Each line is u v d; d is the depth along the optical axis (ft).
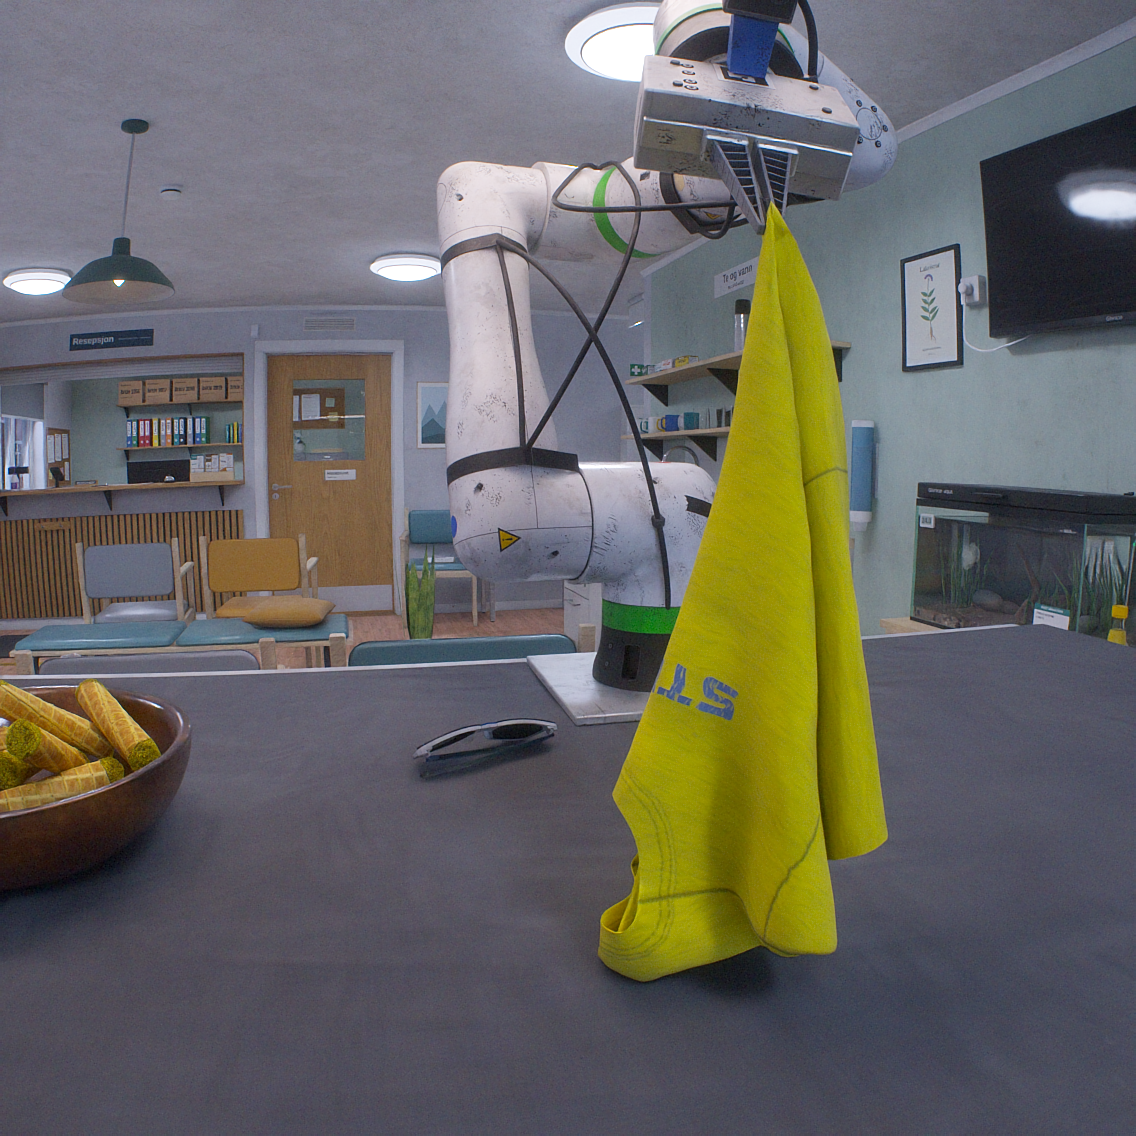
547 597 21.582
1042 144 5.880
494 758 2.342
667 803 1.221
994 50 5.749
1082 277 5.763
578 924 1.457
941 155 7.517
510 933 1.420
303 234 12.470
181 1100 0.876
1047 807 1.878
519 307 2.847
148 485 17.377
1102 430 6.035
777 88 1.375
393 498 20.042
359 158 9.226
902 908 1.467
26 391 21.729
